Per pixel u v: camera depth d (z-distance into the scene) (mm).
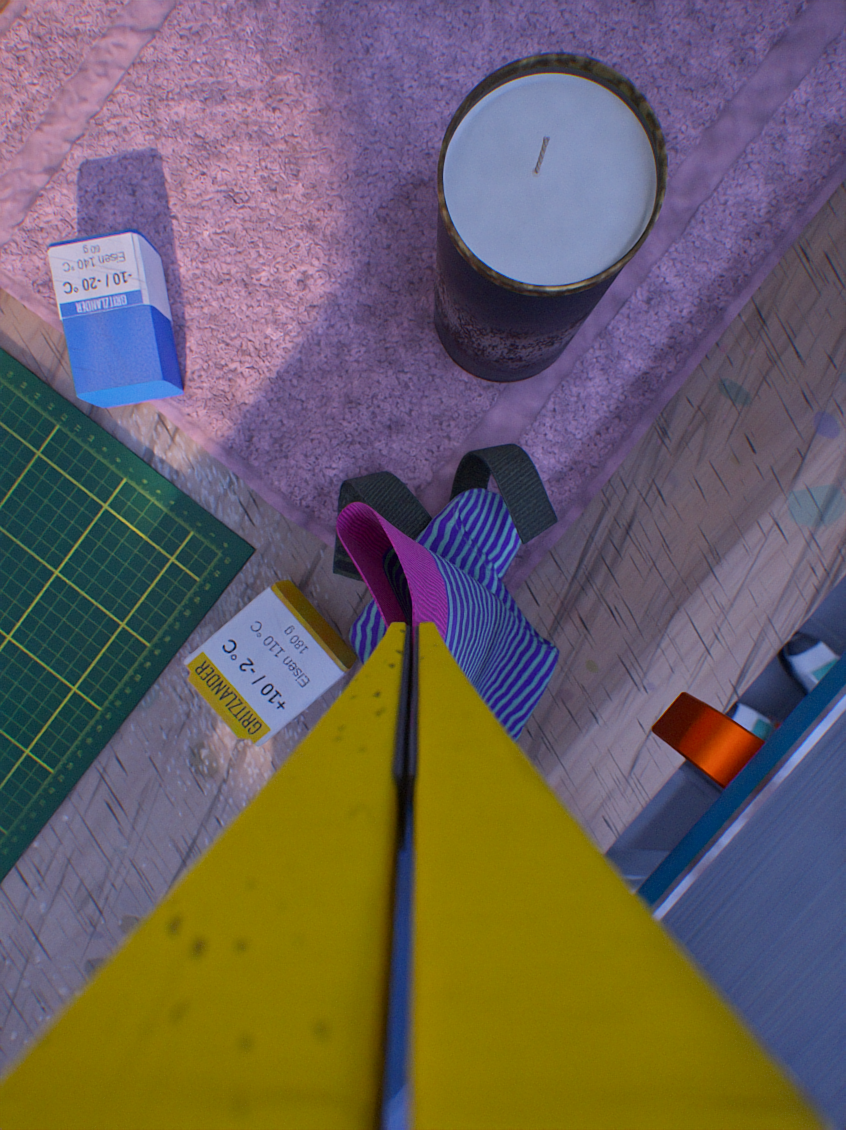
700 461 226
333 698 237
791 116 212
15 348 231
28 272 224
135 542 231
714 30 211
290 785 54
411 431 223
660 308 218
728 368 223
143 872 244
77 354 205
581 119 143
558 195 145
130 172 221
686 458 226
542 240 146
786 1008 99
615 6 212
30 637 235
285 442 223
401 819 60
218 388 225
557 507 224
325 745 60
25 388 229
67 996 249
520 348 183
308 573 233
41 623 235
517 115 144
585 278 146
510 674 217
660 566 229
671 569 229
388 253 220
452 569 166
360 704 68
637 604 230
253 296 222
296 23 216
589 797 236
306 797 52
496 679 213
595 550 229
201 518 230
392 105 216
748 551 227
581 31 213
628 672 232
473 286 154
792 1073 100
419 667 79
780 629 229
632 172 144
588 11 212
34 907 247
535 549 225
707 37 211
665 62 212
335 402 216
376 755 58
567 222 145
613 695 233
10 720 238
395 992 129
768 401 223
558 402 221
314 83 217
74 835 244
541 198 145
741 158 213
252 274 222
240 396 225
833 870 98
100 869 245
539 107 143
